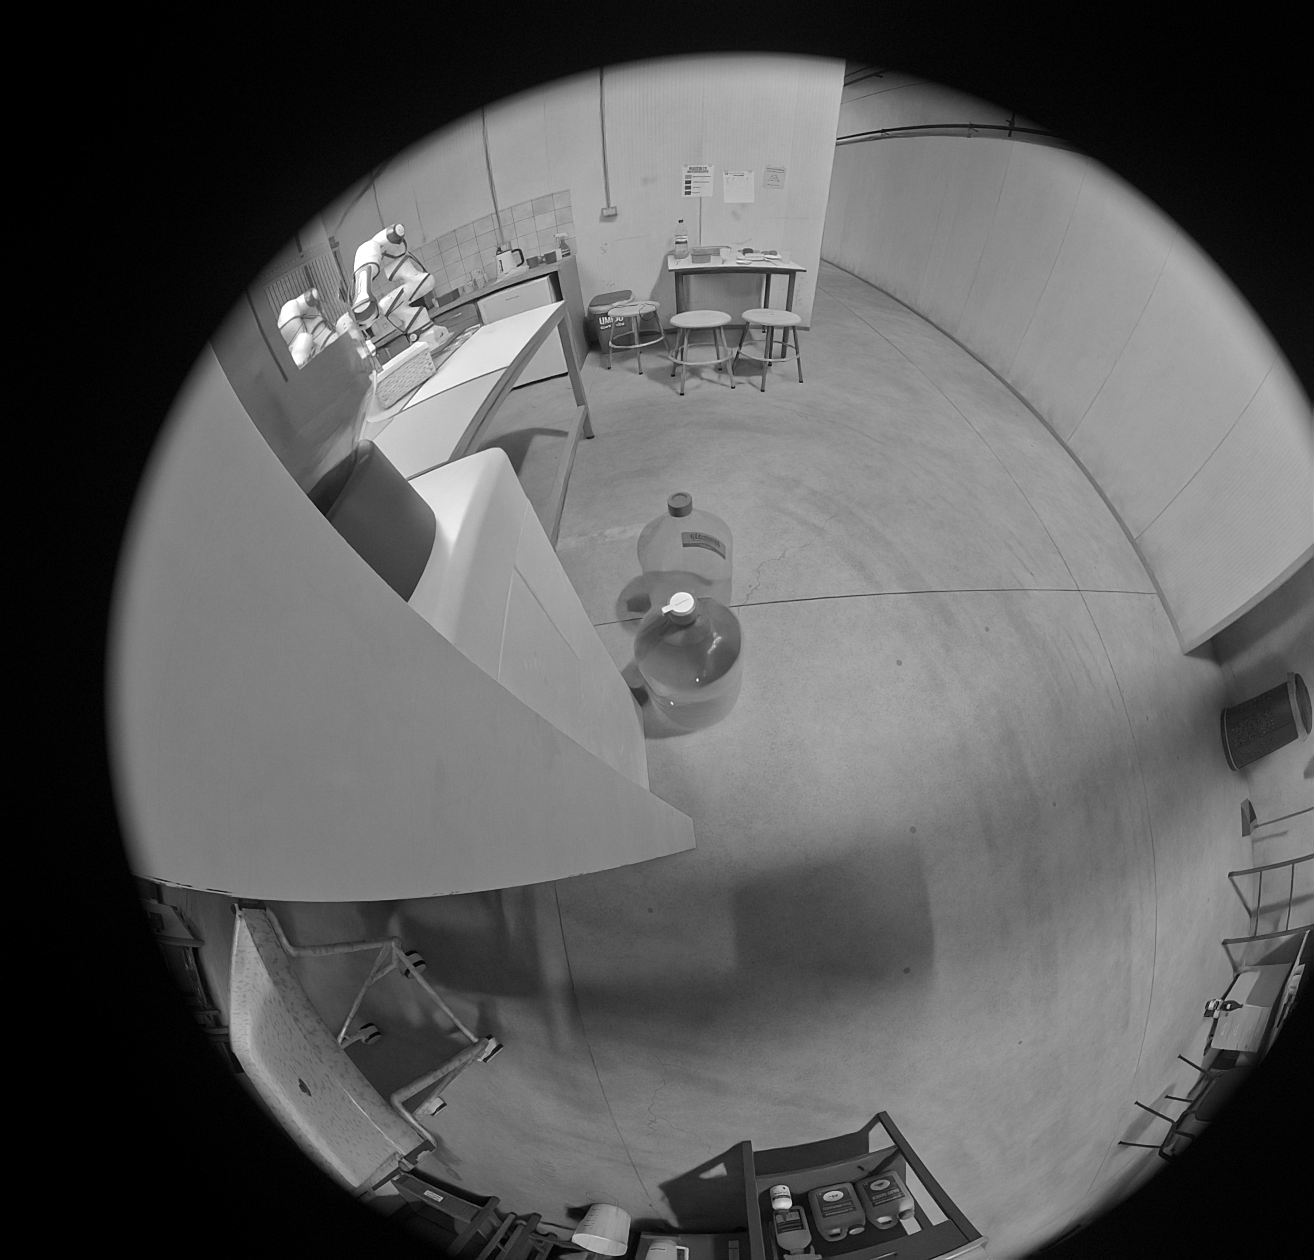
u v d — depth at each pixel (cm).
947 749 122.3
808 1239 27.2
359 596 7.0
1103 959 90.4
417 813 8.7
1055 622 144.0
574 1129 67.9
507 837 13.9
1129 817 112.4
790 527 151.9
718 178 101.9
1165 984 77.1
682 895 104.7
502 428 182.1
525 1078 75.0
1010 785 118.1
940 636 137.3
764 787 116.7
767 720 124.0
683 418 179.6
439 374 77.2
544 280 128.7
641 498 155.9
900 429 186.3
